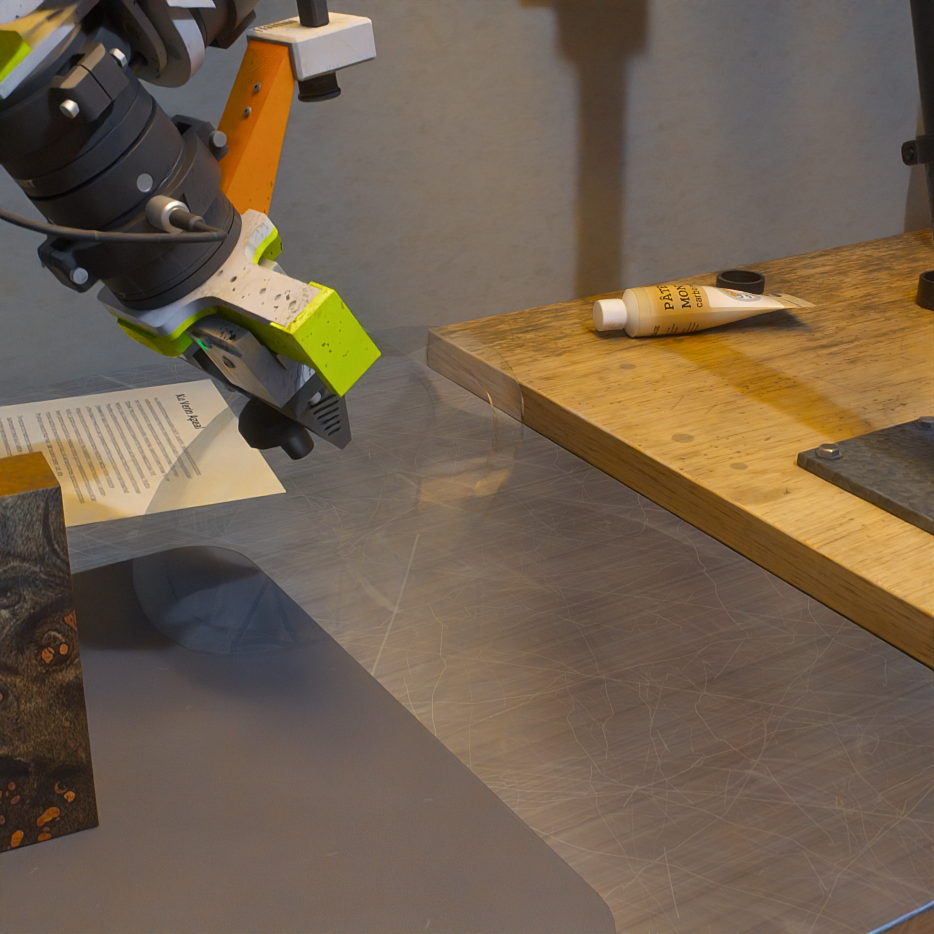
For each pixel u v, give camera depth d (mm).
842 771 570
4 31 498
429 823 537
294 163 955
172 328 560
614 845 530
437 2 968
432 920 492
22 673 500
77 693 512
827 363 990
